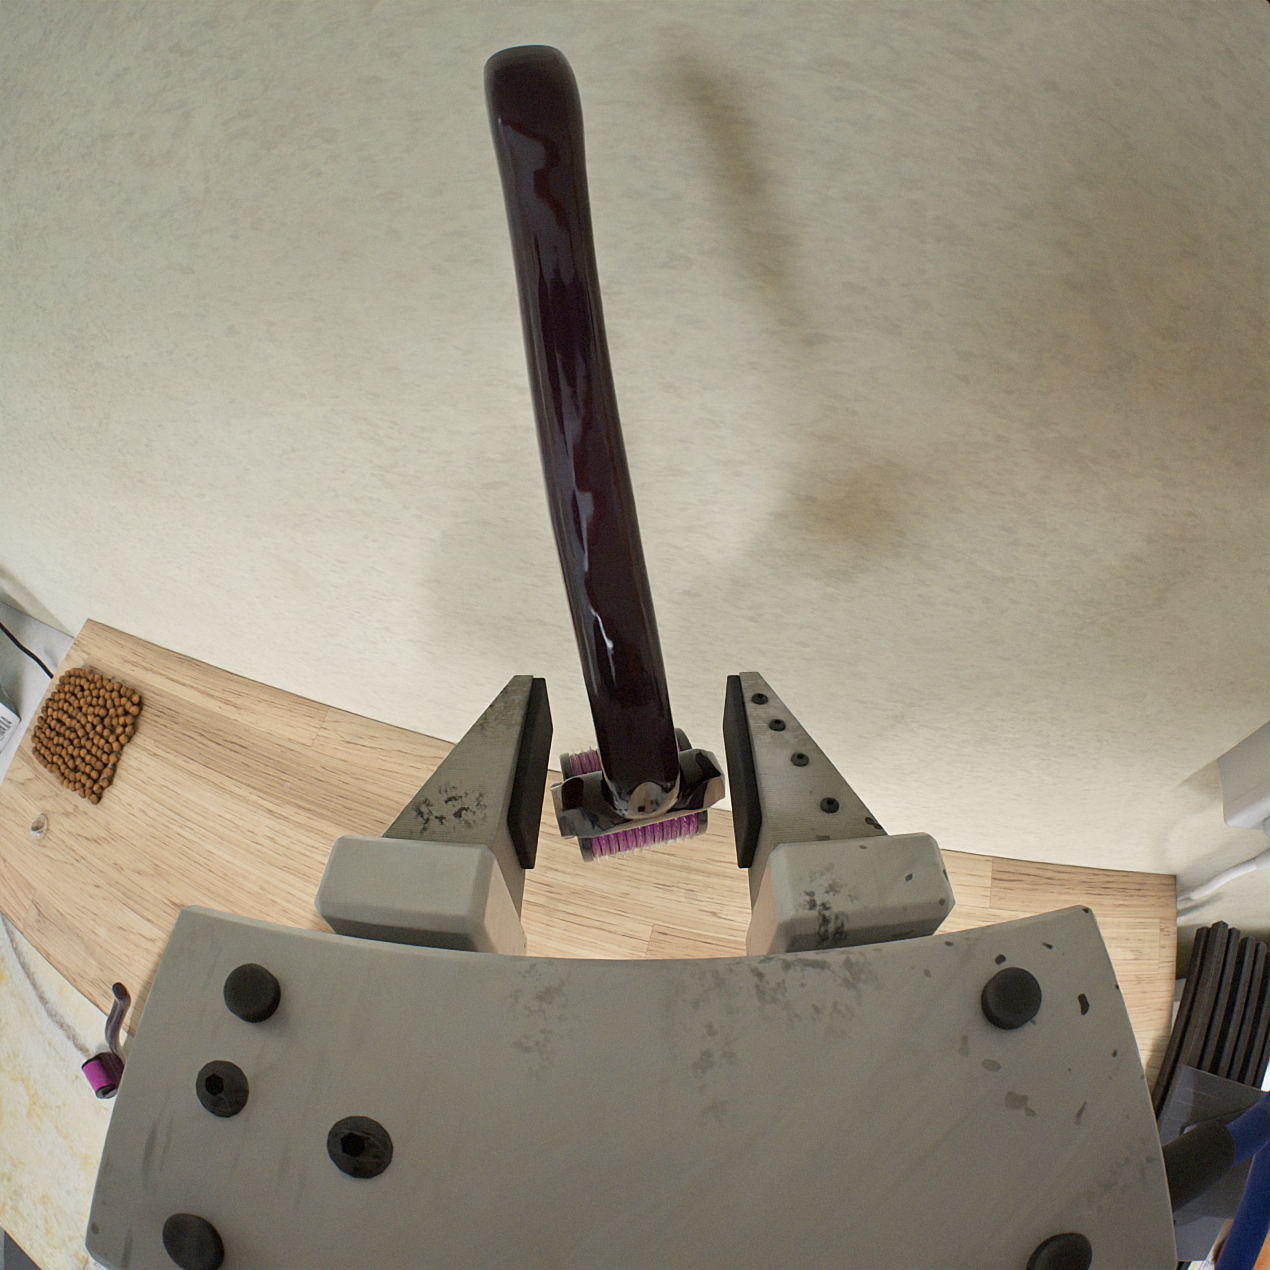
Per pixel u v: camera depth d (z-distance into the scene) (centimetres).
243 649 37.2
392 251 12.2
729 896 33.8
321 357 15.4
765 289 11.3
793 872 6.4
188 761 38.1
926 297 10.3
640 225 10.8
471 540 21.1
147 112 8.4
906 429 13.1
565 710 30.5
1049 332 9.7
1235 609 13.0
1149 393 9.6
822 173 8.8
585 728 31.7
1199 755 19.4
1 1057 22.2
